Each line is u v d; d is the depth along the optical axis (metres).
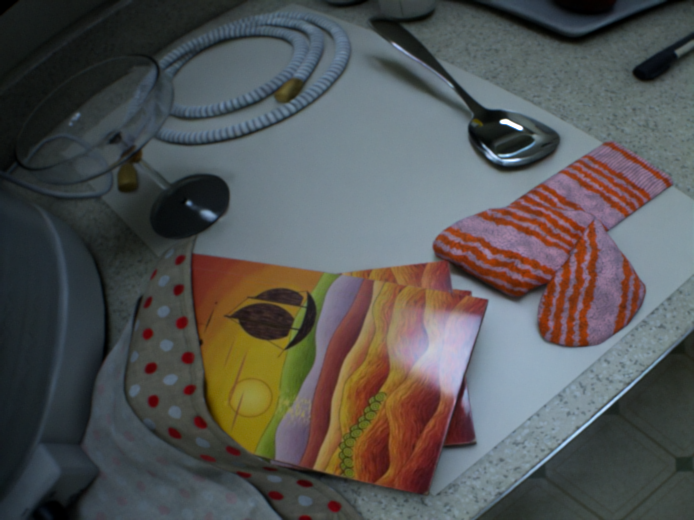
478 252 0.344
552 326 0.350
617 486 1.229
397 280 0.338
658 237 0.375
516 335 0.361
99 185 0.390
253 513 0.319
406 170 0.386
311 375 0.306
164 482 0.329
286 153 0.391
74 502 0.337
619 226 0.376
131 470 0.331
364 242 0.374
